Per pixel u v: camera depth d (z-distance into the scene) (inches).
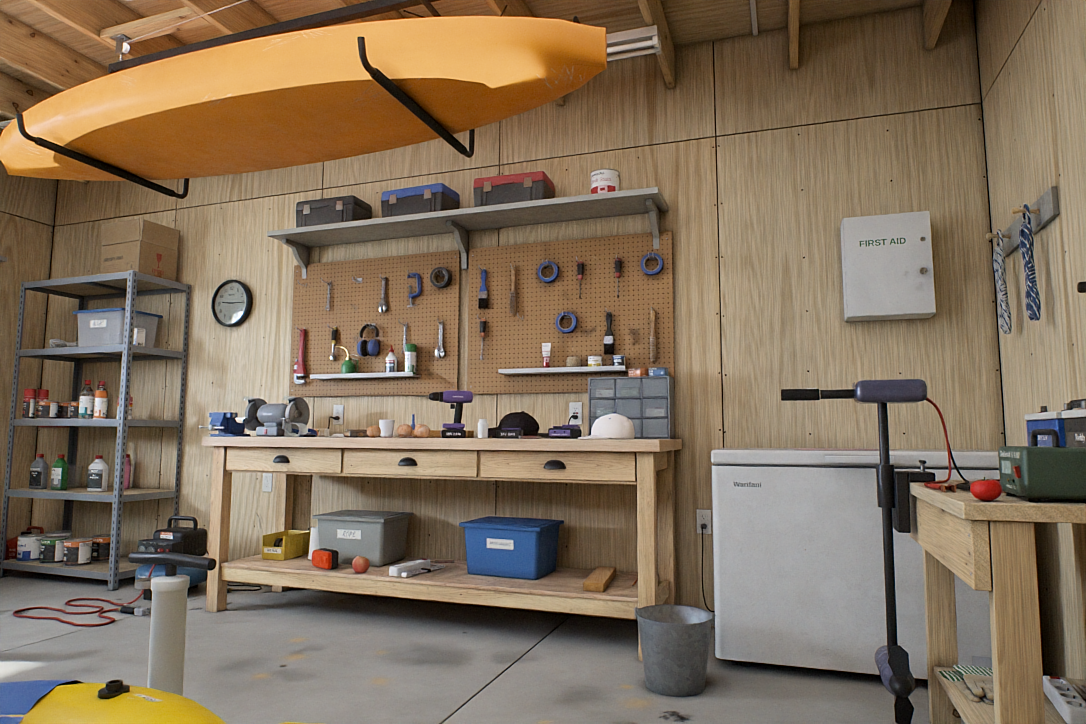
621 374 141.08
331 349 164.84
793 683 101.54
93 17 124.61
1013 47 107.17
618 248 144.00
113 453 185.84
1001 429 118.93
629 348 141.09
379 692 97.59
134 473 182.64
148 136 110.41
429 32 90.42
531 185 142.22
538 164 152.98
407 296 159.45
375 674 104.93
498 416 150.03
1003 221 115.60
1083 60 82.78
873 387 83.38
